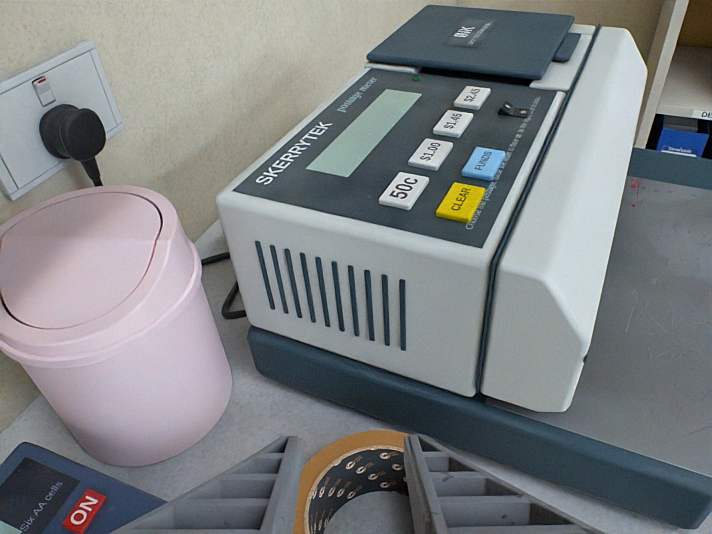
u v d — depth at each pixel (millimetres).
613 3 1162
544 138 339
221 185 612
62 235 317
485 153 320
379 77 423
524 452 324
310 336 355
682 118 1016
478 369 309
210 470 364
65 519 290
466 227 273
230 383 409
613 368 337
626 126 392
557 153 322
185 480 360
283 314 353
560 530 87
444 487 107
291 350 370
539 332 267
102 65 433
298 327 355
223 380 391
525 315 264
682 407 313
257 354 390
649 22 1157
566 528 87
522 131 344
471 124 355
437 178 309
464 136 344
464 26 478
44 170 396
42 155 392
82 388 310
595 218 302
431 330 300
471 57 424
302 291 329
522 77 400
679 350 344
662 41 911
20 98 367
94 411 325
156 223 320
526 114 359
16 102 365
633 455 294
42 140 389
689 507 291
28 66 374
